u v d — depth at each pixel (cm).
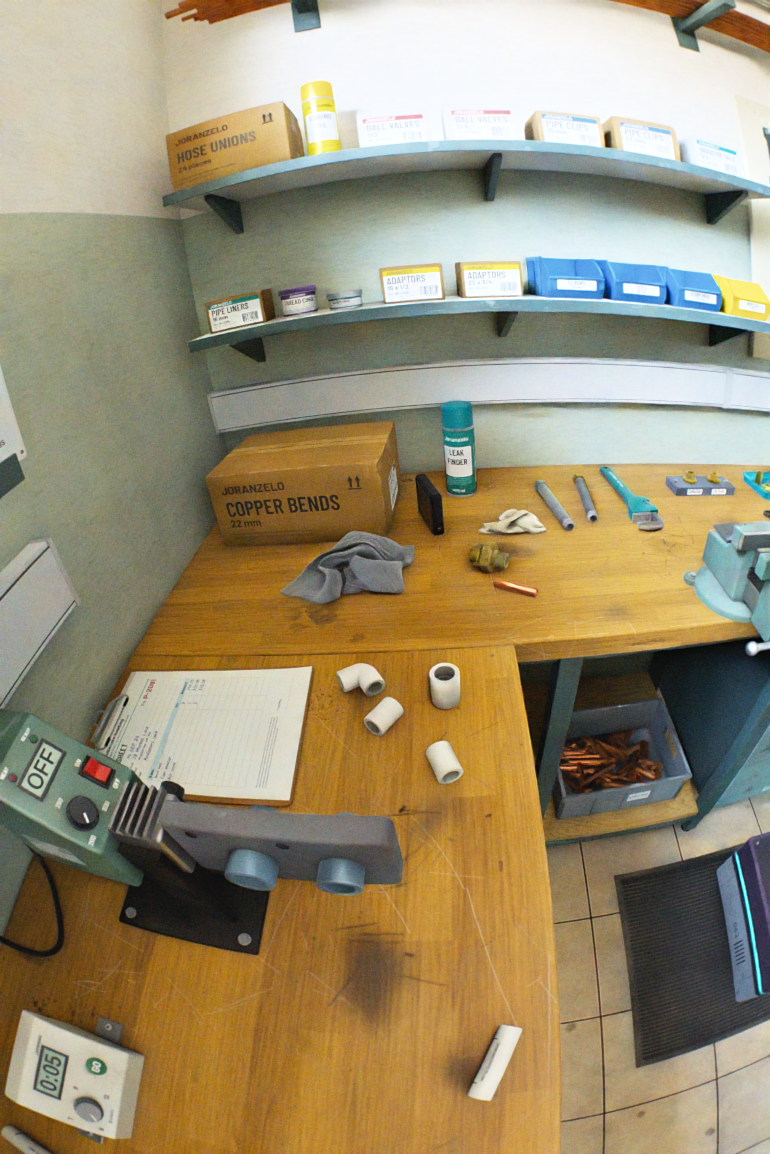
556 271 87.3
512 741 53.8
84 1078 17.7
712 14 28.7
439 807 47.9
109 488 70.3
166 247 80.8
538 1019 27.2
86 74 37.7
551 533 89.5
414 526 97.1
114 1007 28.1
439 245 88.3
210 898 33.9
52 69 29.9
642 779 115.3
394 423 104.0
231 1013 29.5
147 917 37.0
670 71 51.6
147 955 33.9
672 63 49.7
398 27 54.9
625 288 74.3
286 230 87.2
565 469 112.6
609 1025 71.3
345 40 57.5
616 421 107.9
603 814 111.8
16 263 42.0
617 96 60.1
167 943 35.4
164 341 85.3
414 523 98.1
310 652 70.6
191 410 98.8
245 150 63.2
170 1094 20.9
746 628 63.9
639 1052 61.9
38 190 40.9
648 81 55.3
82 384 61.5
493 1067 23.0
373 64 61.9
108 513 70.1
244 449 100.9
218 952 35.0
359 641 71.4
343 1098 22.4
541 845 42.3
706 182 60.4
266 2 45.9
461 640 69.1
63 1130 13.0
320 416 109.1
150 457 82.9
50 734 31.2
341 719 59.7
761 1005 58.8
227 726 59.5
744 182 53.8
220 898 39.5
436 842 44.5
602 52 52.8
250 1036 27.6
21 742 29.1
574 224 82.0
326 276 93.5
